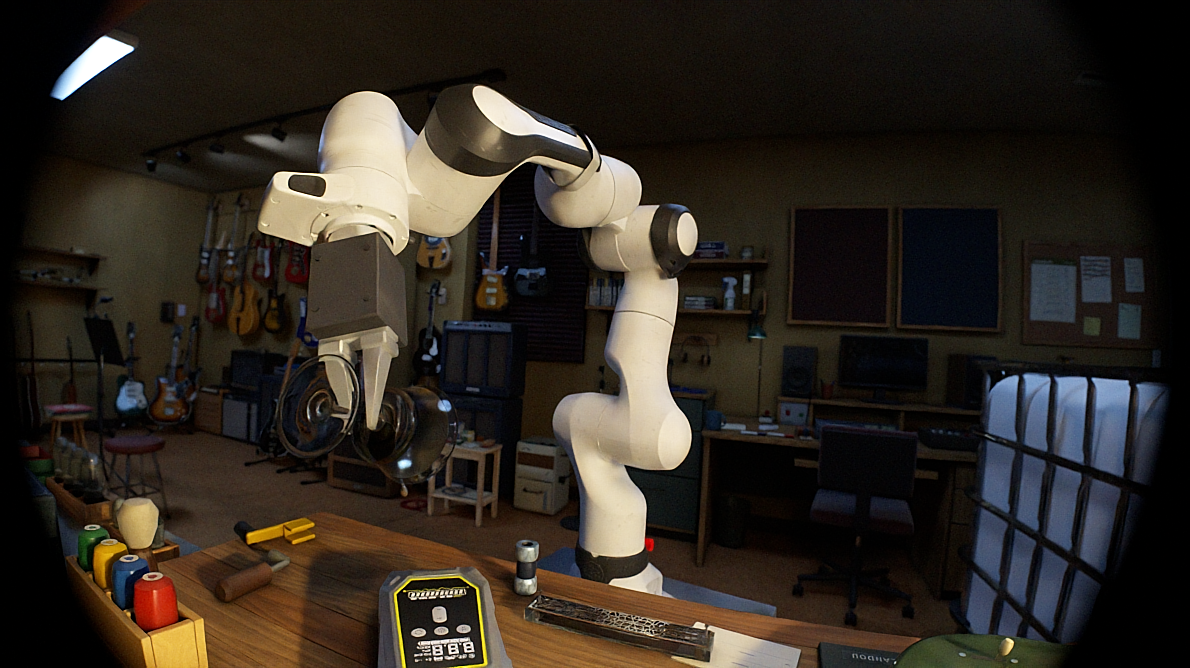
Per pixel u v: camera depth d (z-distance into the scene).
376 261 0.411
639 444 0.757
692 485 2.938
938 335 2.911
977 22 1.879
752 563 2.706
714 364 3.376
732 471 3.230
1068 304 2.637
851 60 2.326
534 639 0.458
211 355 5.258
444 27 2.283
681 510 2.953
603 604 0.533
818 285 3.125
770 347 3.257
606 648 0.450
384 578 0.553
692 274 3.457
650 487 3.025
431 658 0.347
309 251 4.759
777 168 3.292
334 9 2.127
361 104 0.491
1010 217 2.786
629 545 0.793
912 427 2.937
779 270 3.260
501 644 0.383
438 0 2.077
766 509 3.213
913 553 2.711
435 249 3.859
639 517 0.805
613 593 0.559
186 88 2.840
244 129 3.495
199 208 5.298
